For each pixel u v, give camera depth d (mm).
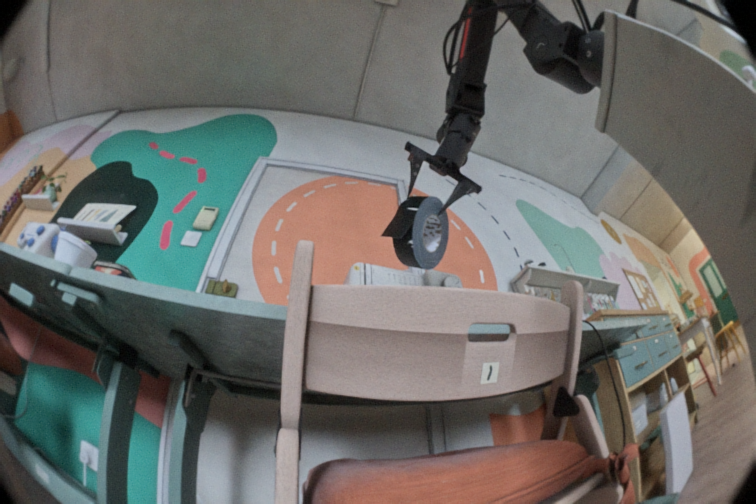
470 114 430
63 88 1039
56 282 216
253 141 1657
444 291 262
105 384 331
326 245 1228
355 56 1753
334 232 1293
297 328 241
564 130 2168
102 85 1327
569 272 1348
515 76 1806
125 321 320
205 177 1317
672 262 3775
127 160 1253
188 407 386
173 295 265
